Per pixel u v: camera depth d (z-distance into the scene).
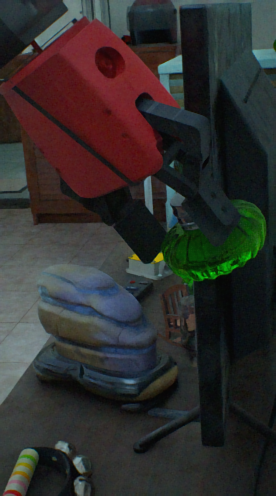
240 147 0.736
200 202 0.474
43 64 0.443
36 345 2.432
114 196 0.545
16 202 4.379
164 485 0.782
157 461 0.824
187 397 0.956
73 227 3.768
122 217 0.535
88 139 0.467
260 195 0.747
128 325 0.942
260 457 0.799
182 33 0.620
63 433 0.894
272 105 1.042
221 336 0.719
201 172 0.459
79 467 0.782
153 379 0.932
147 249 0.542
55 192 3.763
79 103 0.449
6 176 5.141
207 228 0.477
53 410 0.948
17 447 0.872
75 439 0.879
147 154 0.452
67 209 3.774
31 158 3.725
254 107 0.841
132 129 0.445
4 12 0.418
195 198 0.474
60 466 0.812
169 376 0.951
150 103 0.453
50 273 0.992
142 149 0.450
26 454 0.811
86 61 0.437
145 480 0.793
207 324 0.699
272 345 1.083
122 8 3.772
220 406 0.725
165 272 1.395
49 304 0.984
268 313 0.788
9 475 0.819
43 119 0.477
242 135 0.732
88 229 3.713
